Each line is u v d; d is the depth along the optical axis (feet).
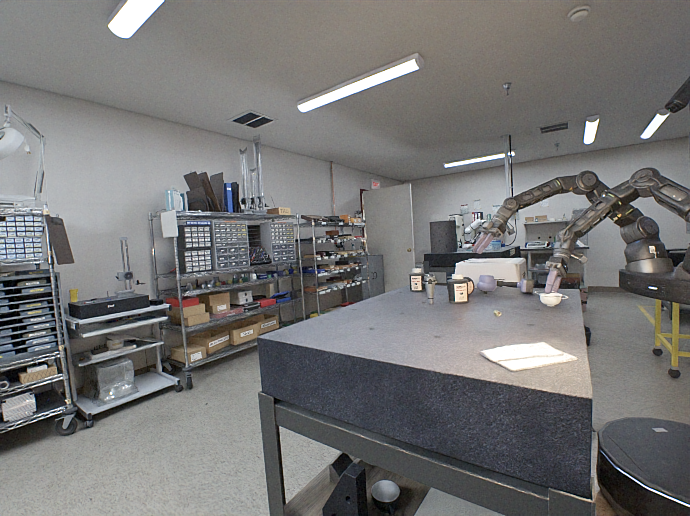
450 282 4.638
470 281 5.117
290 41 6.831
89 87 7.991
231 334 10.693
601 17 6.424
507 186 14.627
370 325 3.729
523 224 20.570
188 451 6.052
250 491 4.963
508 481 2.147
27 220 6.266
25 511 4.607
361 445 2.798
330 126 12.173
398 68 7.868
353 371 2.793
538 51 7.681
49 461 5.827
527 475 2.034
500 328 3.279
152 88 8.353
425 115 11.600
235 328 11.760
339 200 18.303
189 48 6.793
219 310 10.221
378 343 3.062
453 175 22.903
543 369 2.237
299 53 7.302
